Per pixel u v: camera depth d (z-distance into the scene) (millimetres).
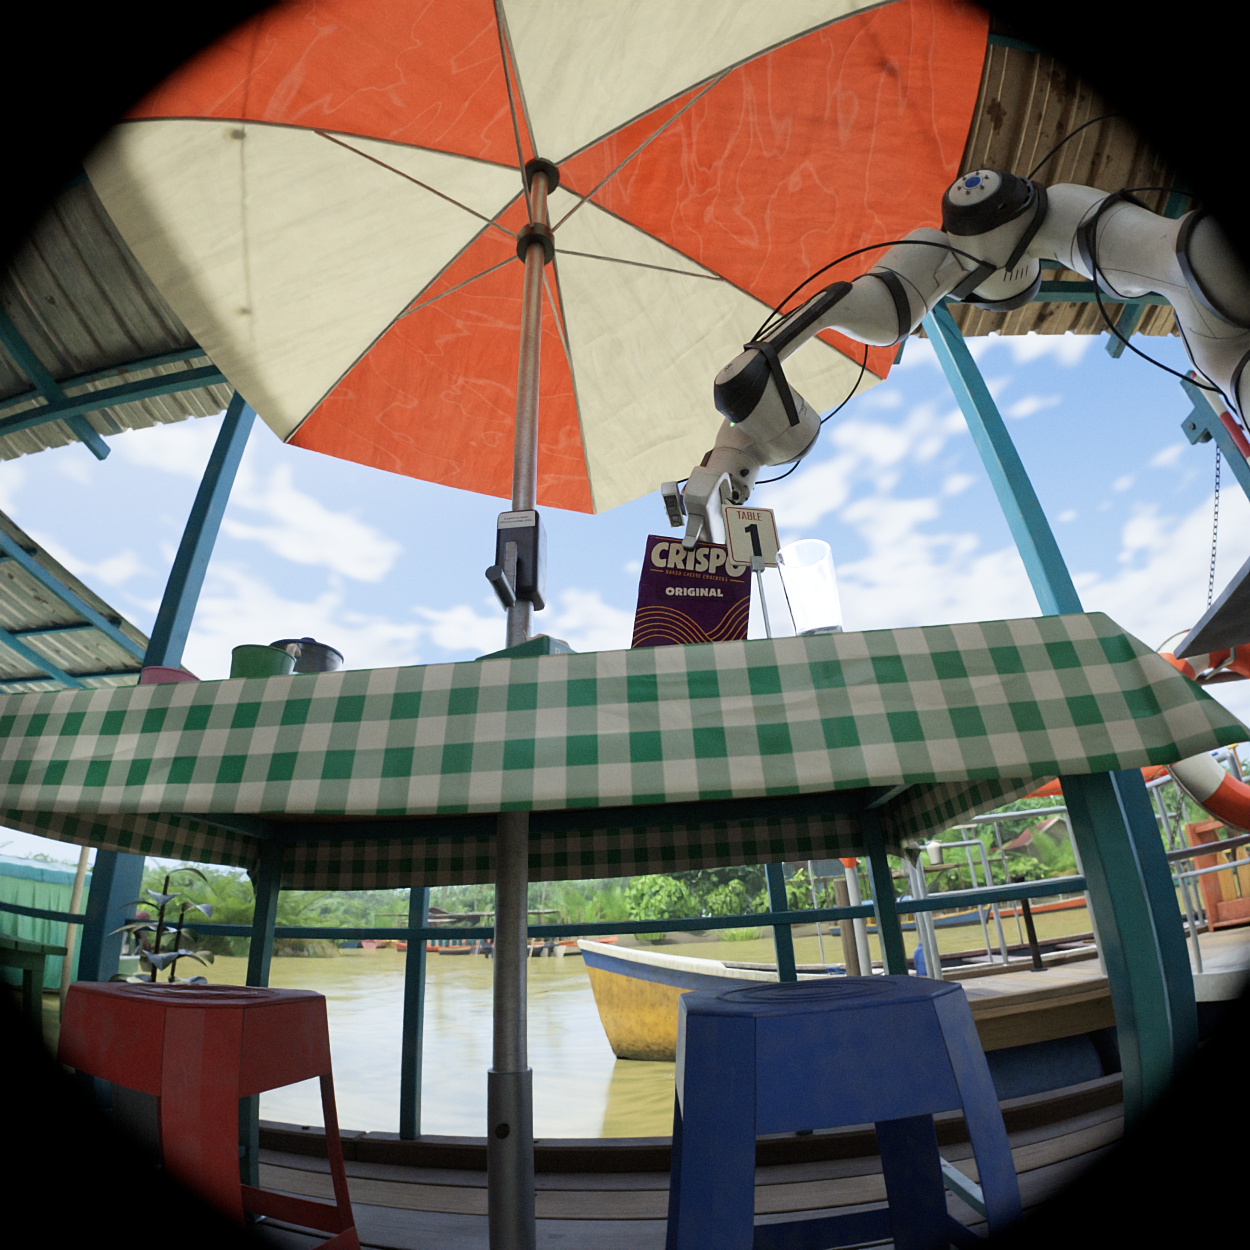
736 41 1162
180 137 1162
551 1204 1051
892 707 478
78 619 4196
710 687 505
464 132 1397
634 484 2284
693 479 882
